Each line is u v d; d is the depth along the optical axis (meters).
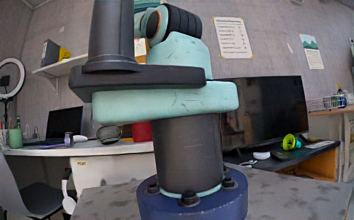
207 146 0.174
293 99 0.856
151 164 0.449
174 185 0.171
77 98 1.014
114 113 0.126
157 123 0.186
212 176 0.173
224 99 0.179
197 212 0.131
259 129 0.840
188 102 0.157
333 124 1.007
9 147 0.467
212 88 0.173
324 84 1.058
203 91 0.167
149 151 0.425
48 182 0.859
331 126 1.005
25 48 1.038
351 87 1.070
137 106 0.135
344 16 1.150
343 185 0.135
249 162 0.664
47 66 0.815
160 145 0.183
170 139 0.174
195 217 0.130
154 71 0.127
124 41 0.132
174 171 0.171
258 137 0.837
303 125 0.846
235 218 0.141
